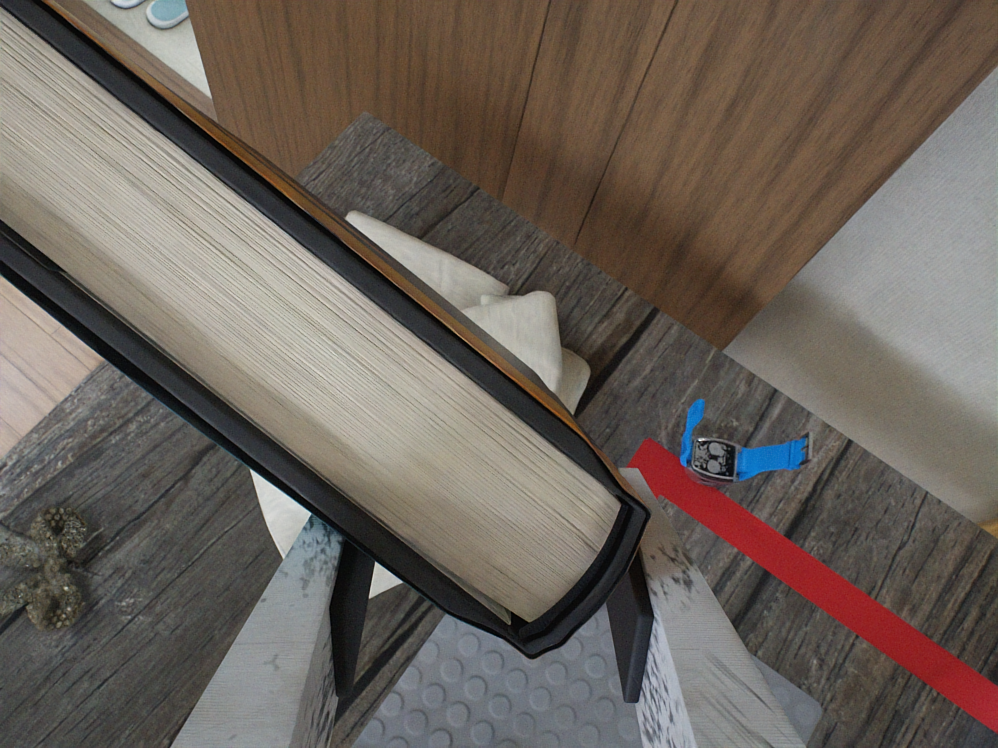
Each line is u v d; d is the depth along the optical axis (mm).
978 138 567
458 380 105
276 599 97
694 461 661
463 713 579
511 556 106
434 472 106
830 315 790
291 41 959
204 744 78
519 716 583
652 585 102
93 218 105
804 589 649
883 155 571
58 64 104
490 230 736
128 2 1682
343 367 105
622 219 810
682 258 795
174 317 105
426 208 735
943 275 671
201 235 105
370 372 105
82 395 630
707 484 667
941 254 657
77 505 599
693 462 659
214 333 105
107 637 569
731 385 710
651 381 701
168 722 554
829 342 819
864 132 568
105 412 627
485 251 727
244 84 1119
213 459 625
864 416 869
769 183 656
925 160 605
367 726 567
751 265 740
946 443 818
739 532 660
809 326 820
